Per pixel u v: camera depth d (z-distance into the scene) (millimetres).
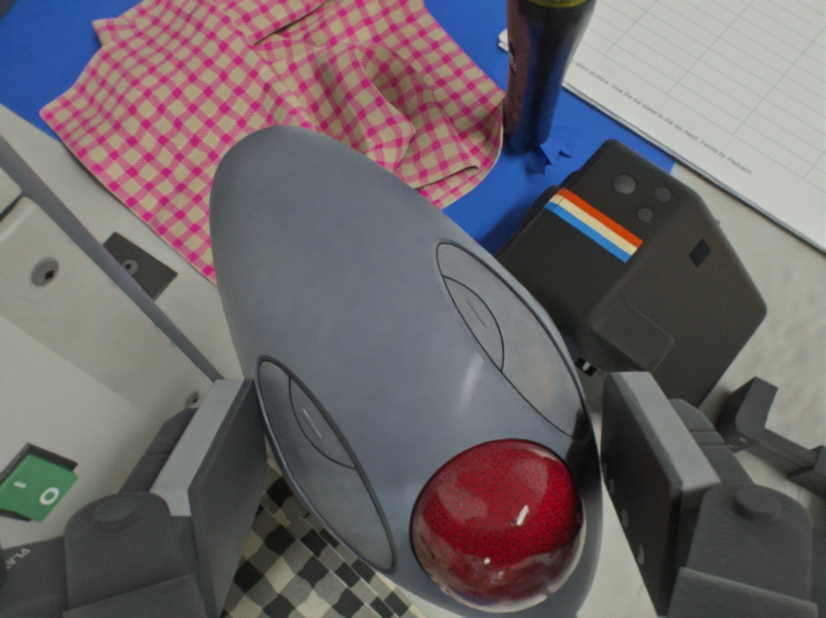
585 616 291
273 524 304
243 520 122
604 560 299
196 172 368
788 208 351
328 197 129
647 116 372
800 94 376
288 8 390
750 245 351
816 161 361
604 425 135
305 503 131
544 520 111
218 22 374
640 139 373
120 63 382
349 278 122
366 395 119
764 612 68
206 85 366
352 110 352
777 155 362
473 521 110
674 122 371
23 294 178
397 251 125
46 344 195
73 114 384
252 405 130
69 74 398
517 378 123
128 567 83
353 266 123
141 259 352
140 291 229
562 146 367
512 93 331
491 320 125
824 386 324
